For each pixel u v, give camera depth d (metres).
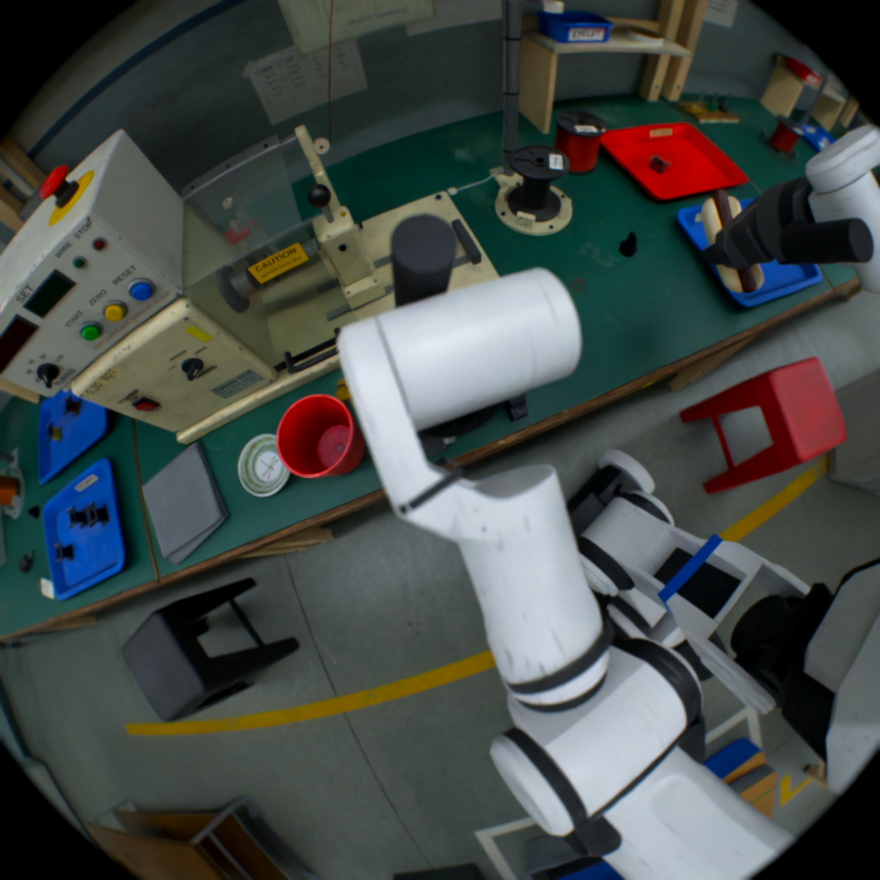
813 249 0.185
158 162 0.498
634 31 0.465
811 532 1.048
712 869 0.074
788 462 0.752
